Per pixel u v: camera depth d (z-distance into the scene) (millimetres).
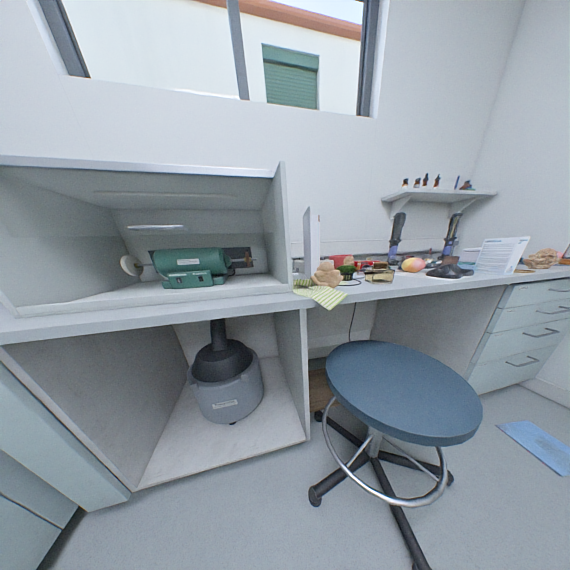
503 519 492
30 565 394
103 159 632
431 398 352
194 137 667
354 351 524
